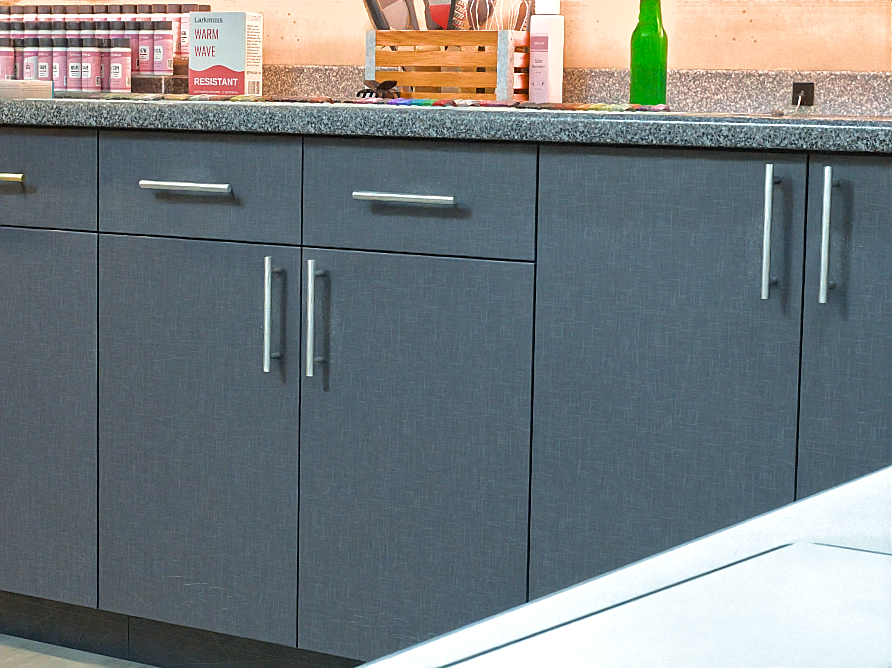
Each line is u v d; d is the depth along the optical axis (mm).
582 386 2869
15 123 3362
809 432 2694
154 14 3859
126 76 3730
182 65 3935
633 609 552
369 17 3551
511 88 3411
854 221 2637
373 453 3069
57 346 3391
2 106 3371
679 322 2781
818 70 3256
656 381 2807
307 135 3111
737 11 3344
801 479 2706
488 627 547
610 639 521
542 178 2876
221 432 3221
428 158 2974
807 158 2666
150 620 3432
